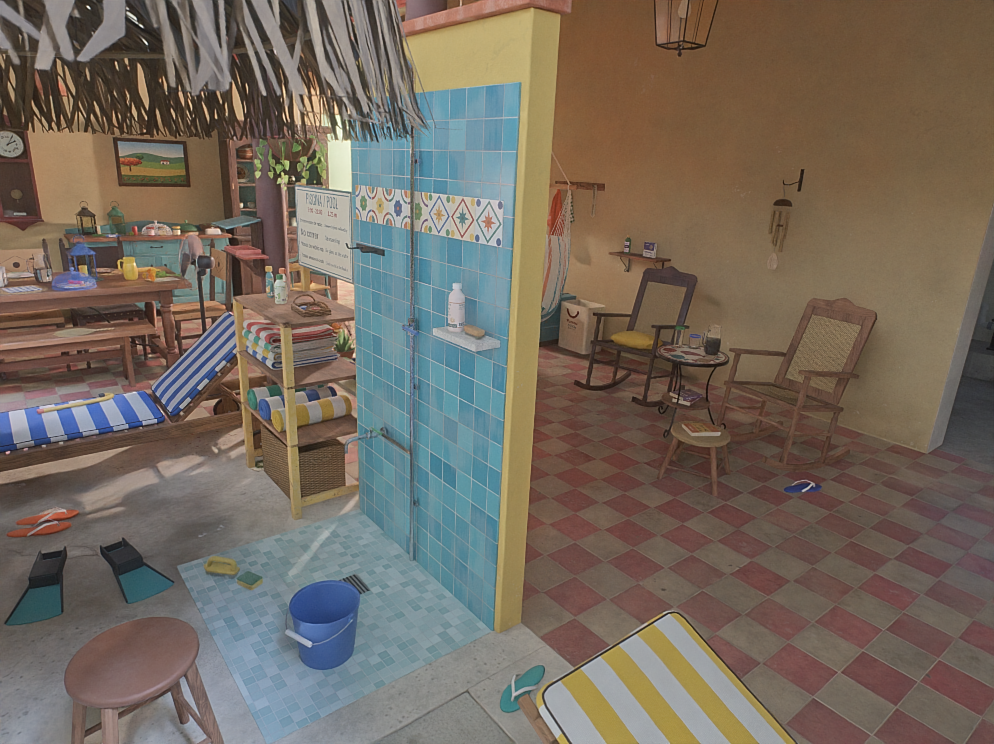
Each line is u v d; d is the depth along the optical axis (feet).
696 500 11.942
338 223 10.383
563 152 21.809
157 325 22.210
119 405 12.140
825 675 7.858
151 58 7.295
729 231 17.447
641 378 18.868
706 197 17.832
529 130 6.465
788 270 16.333
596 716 4.872
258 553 9.732
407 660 7.776
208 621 8.273
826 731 7.059
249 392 11.685
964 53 12.832
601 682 5.117
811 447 14.551
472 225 7.294
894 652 8.296
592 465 13.165
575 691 4.998
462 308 7.443
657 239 19.340
